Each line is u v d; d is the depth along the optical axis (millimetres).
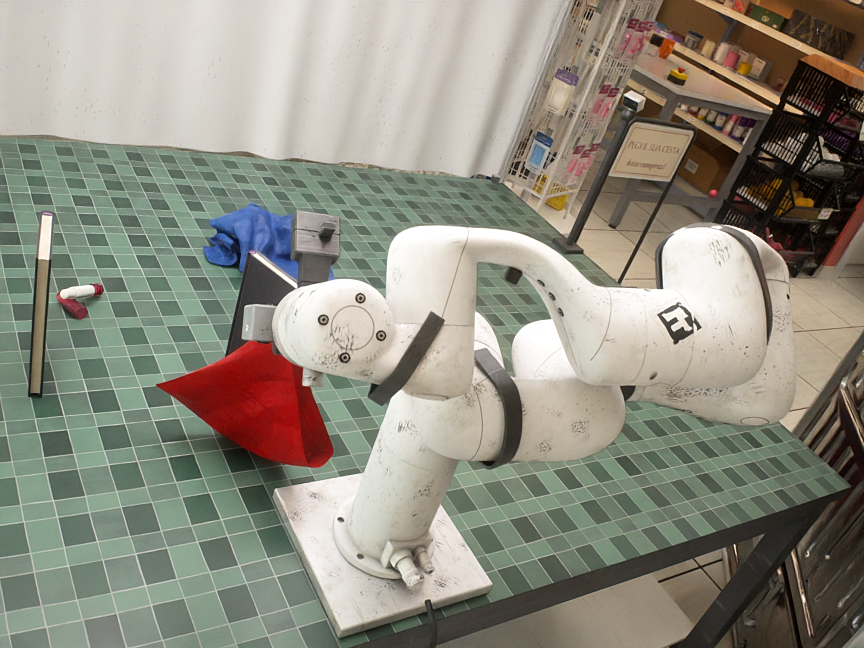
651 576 1786
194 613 787
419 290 606
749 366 661
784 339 751
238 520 903
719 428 1434
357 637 825
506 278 660
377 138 1937
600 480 1187
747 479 1322
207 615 790
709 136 5467
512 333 1481
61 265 1200
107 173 1489
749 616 1950
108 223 1343
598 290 646
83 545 809
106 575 789
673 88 4007
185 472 937
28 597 739
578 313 632
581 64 2539
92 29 1454
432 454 808
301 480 987
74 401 974
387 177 1937
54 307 1112
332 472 1016
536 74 2030
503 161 2150
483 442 708
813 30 4475
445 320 607
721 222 3815
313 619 826
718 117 5037
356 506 888
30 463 873
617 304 640
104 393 1003
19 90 1457
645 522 1139
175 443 971
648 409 1409
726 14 4880
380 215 1735
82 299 1148
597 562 1037
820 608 1665
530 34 1981
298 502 932
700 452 1345
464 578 917
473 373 700
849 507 1717
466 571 927
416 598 871
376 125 1914
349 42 1735
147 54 1539
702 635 1628
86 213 1347
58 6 1411
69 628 728
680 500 1211
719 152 5284
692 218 5051
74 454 905
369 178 1893
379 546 876
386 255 1582
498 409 693
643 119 2247
